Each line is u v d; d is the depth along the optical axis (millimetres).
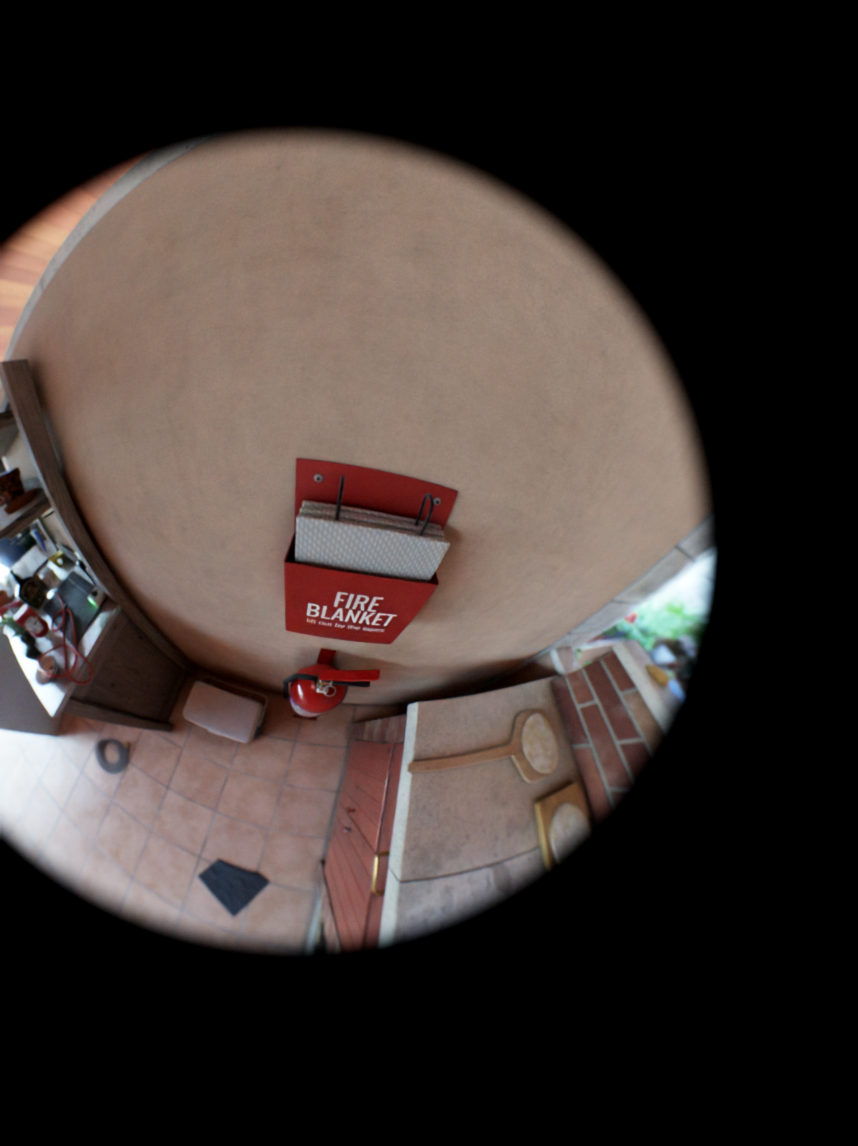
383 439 188
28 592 392
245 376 171
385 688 719
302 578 256
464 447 162
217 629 581
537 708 232
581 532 134
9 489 248
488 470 165
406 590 233
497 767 162
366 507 239
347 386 162
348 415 182
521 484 154
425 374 130
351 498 237
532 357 64
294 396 180
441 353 109
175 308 110
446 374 121
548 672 331
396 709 975
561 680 232
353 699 949
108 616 525
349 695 875
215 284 93
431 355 114
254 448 226
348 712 1005
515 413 111
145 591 579
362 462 210
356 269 72
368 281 79
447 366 115
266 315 121
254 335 138
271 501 266
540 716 201
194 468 257
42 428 203
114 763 463
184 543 359
